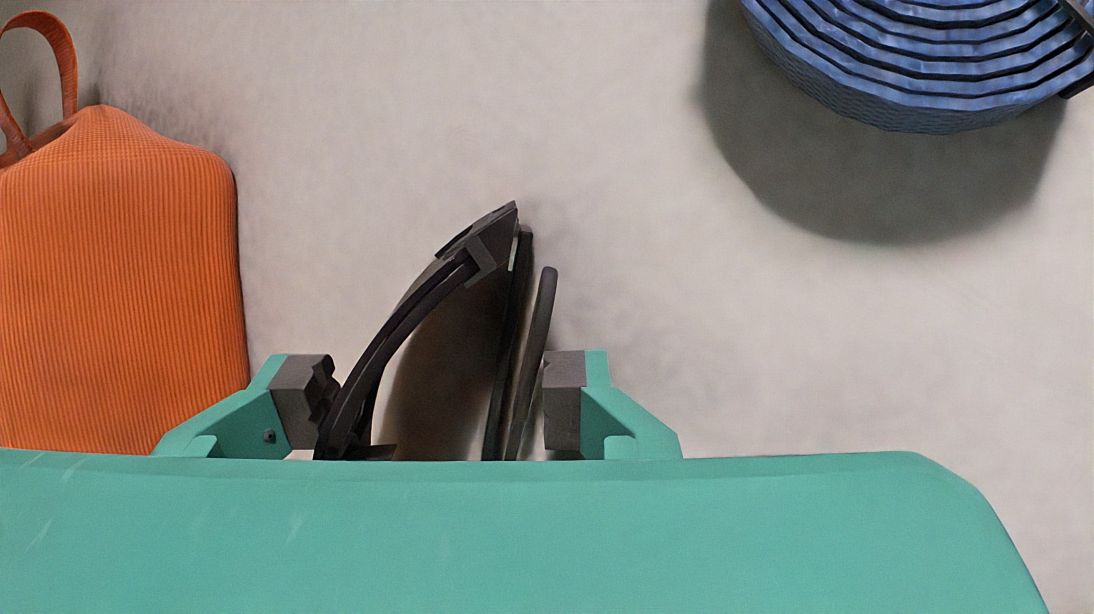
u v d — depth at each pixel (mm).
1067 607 111
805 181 114
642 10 117
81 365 146
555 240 140
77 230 139
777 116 113
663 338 135
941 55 77
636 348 139
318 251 171
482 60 135
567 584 68
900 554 71
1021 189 97
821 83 93
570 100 129
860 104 93
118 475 78
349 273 168
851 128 108
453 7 134
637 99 123
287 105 163
